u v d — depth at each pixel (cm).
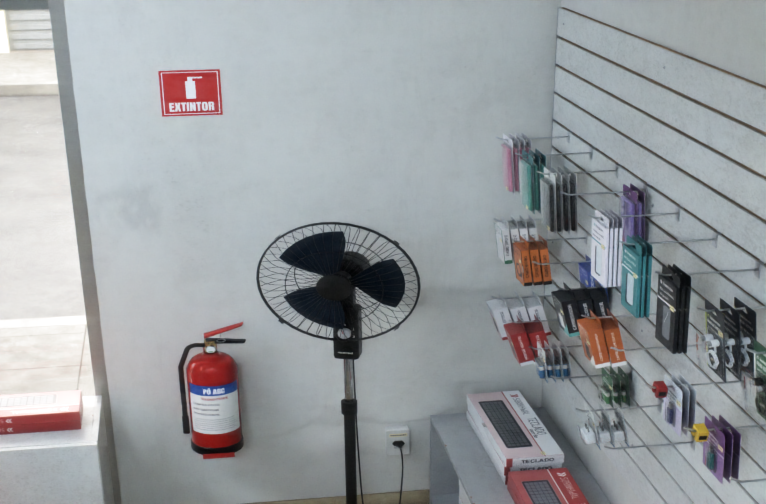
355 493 393.2
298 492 421.2
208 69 357.9
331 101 367.4
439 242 391.3
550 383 408.5
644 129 303.1
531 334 359.1
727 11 257.5
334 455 417.4
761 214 245.4
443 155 379.7
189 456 409.1
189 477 412.4
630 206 303.0
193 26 352.5
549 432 399.4
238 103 363.5
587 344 295.9
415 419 416.4
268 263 385.4
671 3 285.7
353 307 365.8
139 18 349.3
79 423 371.0
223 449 390.4
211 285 385.6
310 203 379.5
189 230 377.1
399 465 422.9
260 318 392.7
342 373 405.1
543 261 350.5
